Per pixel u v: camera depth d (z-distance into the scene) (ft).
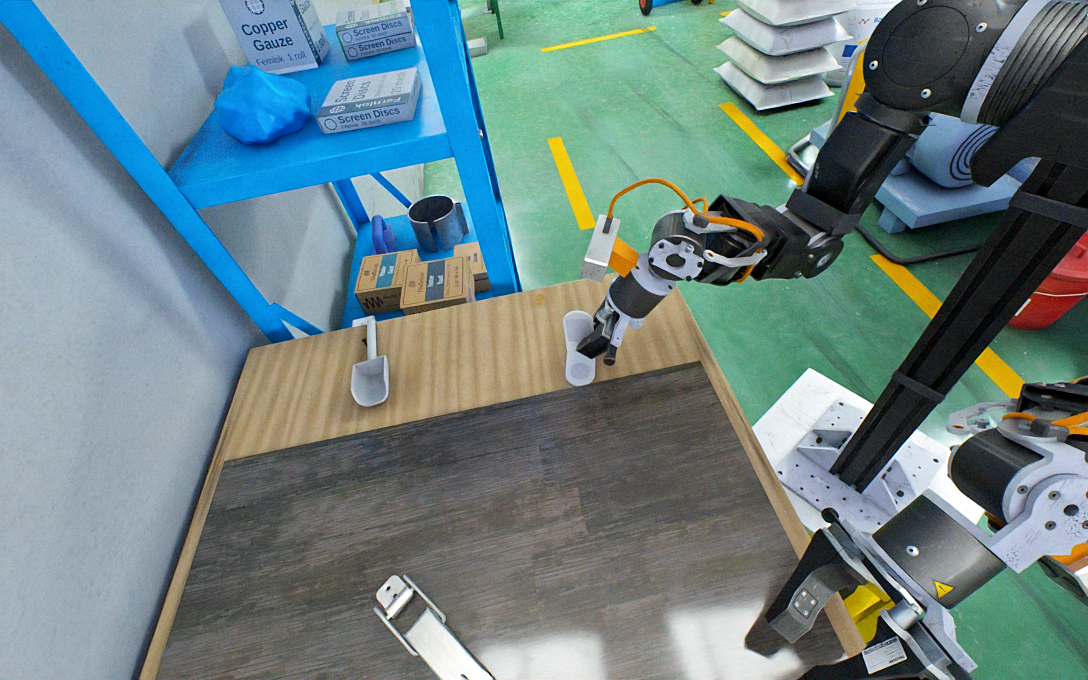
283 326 2.603
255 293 2.419
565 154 9.107
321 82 2.616
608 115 9.945
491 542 1.641
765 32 8.452
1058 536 0.926
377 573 1.621
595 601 1.483
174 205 2.031
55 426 1.492
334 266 3.960
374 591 1.585
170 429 1.933
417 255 3.788
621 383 2.004
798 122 8.802
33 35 1.557
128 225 1.937
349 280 3.994
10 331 1.421
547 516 1.676
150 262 2.011
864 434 2.608
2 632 1.252
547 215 7.872
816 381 3.427
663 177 8.175
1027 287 1.641
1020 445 0.992
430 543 1.665
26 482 1.380
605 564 1.549
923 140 5.900
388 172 6.494
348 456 1.939
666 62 11.364
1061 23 1.278
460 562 1.611
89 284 1.709
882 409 2.424
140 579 1.668
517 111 10.627
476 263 3.640
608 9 14.544
